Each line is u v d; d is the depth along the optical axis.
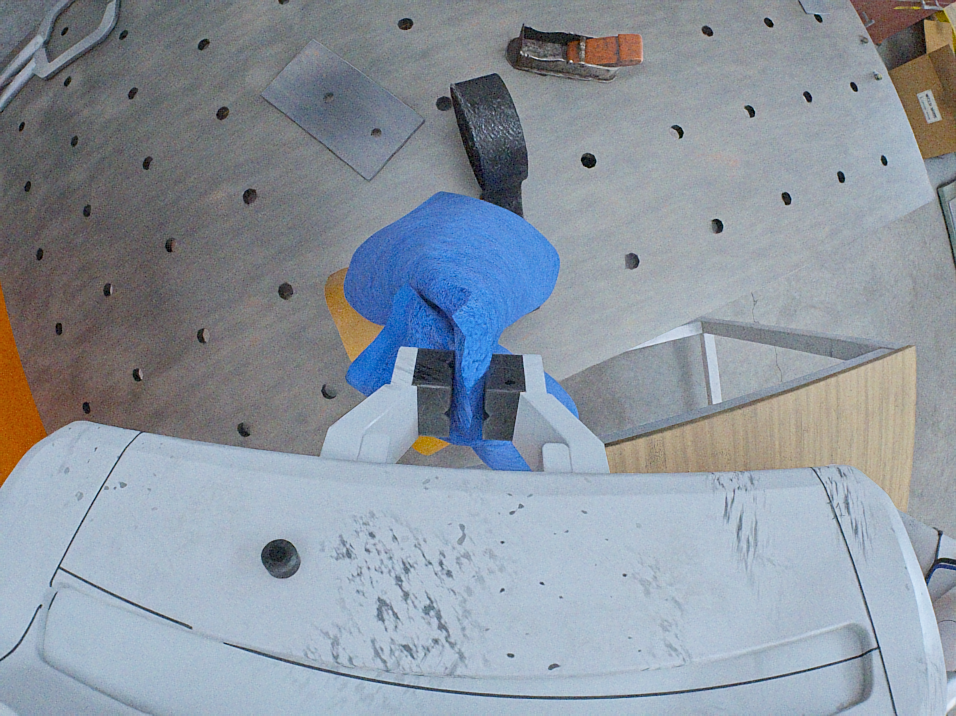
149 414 0.427
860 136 0.413
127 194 0.396
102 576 0.056
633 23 0.394
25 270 0.398
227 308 0.417
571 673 0.055
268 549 0.064
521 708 0.053
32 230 0.393
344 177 0.407
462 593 0.065
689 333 1.213
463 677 0.056
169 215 0.402
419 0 0.385
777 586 0.064
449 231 0.204
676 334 1.212
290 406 0.431
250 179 0.403
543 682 0.056
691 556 0.070
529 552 0.071
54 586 0.052
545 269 0.326
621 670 0.056
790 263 0.430
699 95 0.406
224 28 0.378
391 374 0.147
